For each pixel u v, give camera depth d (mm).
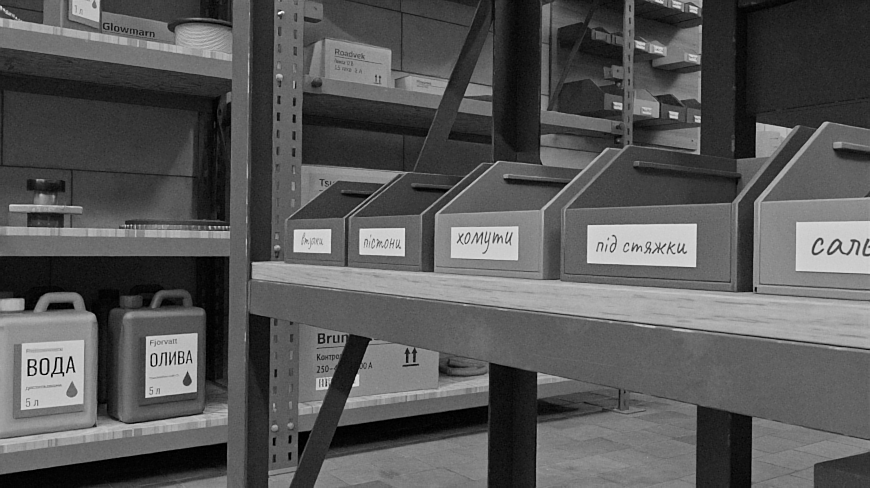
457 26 2788
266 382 738
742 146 778
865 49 688
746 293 321
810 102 728
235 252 708
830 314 273
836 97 708
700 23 3389
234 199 711
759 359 293
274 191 1827
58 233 1563
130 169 2140
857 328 266
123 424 1688
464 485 1747
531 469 893
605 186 422
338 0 2509
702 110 799
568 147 3113
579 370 367
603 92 2852
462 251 475
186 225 1741
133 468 1846
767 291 314
